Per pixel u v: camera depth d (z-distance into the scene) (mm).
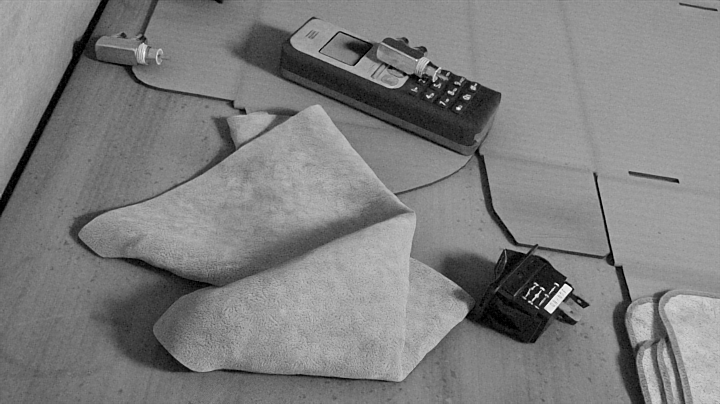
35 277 440
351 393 420
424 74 559
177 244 454
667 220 543
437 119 549
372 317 419
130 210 474
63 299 433
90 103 542
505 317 458
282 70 582
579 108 615
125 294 441
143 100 552
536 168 559
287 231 469
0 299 427
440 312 452
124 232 457
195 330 402
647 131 607
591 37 686
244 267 441
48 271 444
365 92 561
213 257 448
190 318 405
